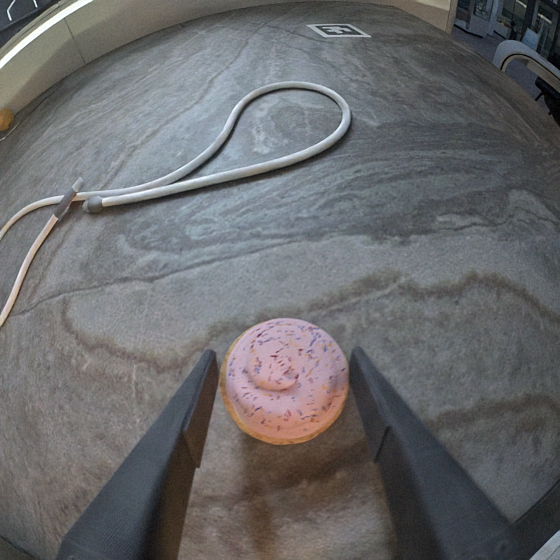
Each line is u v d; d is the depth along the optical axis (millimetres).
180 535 54
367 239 189
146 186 216
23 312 188
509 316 157
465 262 177
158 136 255
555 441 109
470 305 164
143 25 484
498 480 111
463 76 296
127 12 419
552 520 56
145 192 212
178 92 292
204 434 96
